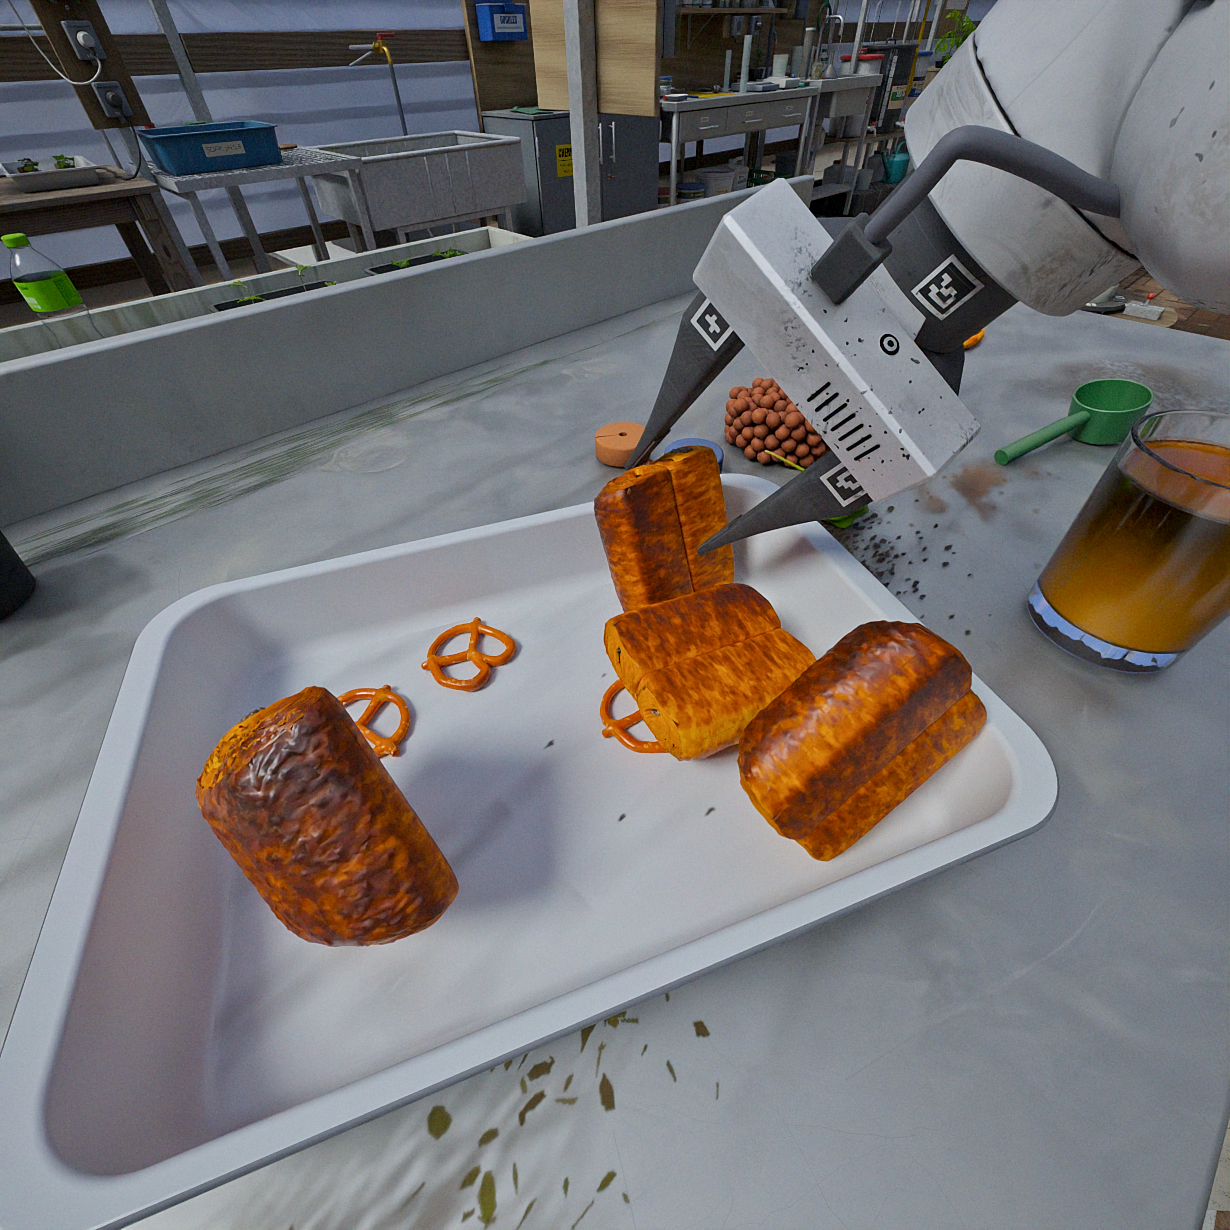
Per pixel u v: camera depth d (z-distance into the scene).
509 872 0.243
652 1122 0.187
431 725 0.297
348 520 0.429
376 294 0.528
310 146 2.512
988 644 0.329
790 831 0.207
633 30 0.979
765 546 0.355
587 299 0.690
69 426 0.430
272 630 0.320
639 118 3.153
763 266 0.151
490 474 0.470
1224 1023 0.202
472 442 0.509
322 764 0.171
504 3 2.730
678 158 4.098
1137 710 0.295
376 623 0.339
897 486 0.166
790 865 0.243
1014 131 0.135
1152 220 0.112
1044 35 0.126
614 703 0.304
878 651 0.195
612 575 0.327
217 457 0.500
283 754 0.168
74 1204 0.140
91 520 0.436
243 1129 0.150
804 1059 0.198
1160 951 0.218
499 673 0.320
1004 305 0.174
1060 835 0.250
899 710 0.194
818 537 0.320
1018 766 0.218
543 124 2.823
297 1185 0.178
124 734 0.237
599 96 1.089
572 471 0.471
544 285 0.641
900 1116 0.187
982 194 0.143
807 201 0.873
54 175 1.810
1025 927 0.225
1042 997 0.209
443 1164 0.181
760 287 0.155
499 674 0.320
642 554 0.309
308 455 0.499
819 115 4.161
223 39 2.307
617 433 0.474
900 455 0.158
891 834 0.251
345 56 2.584
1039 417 0.518
